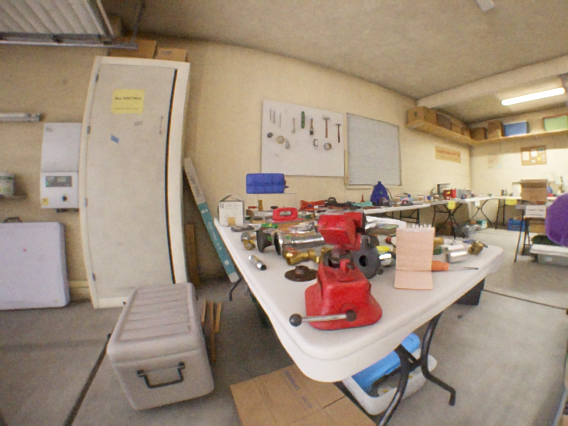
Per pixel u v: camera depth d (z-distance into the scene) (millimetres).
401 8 1782
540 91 3044
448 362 949
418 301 374
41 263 983
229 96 2298
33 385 421
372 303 329
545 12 1383
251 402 712
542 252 2057
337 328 297
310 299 364
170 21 1651
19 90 900
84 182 1180
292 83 2733
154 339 622
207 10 1639
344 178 3159
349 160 3290
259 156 2514
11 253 841
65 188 1124
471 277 471
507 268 2133
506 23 1705
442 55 2546
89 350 756
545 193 2142
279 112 2619
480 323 1248
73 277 1207
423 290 418
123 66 1302
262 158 2515
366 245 508
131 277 1371
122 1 1205
